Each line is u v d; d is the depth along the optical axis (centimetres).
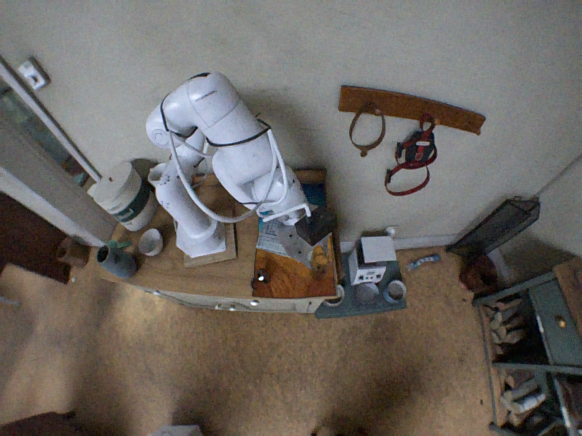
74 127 42.3
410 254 141.8
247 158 28.8
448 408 73.4
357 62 40.4
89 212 120.3
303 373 99.1
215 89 20.3
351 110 51.6
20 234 72.0
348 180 80.5
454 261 136.0
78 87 31.6
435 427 67.4
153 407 75.1
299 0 27.2
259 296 52.2
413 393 84.9
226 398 87.3
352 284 127.5
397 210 100.4
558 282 47.6
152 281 53.1
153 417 70.8
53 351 77.0
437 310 115.7
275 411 84.3
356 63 40.6
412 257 140.3
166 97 21.1
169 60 35.4
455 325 107.3
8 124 41.5
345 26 32.3
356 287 128.4
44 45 18.1
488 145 57.5
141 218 61.8
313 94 49.2
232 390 90.9
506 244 113.8
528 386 54.0
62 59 23.1
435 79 40.7
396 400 84.0
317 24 32.3
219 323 115.6
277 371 99.7
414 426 70.9
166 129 22.0
